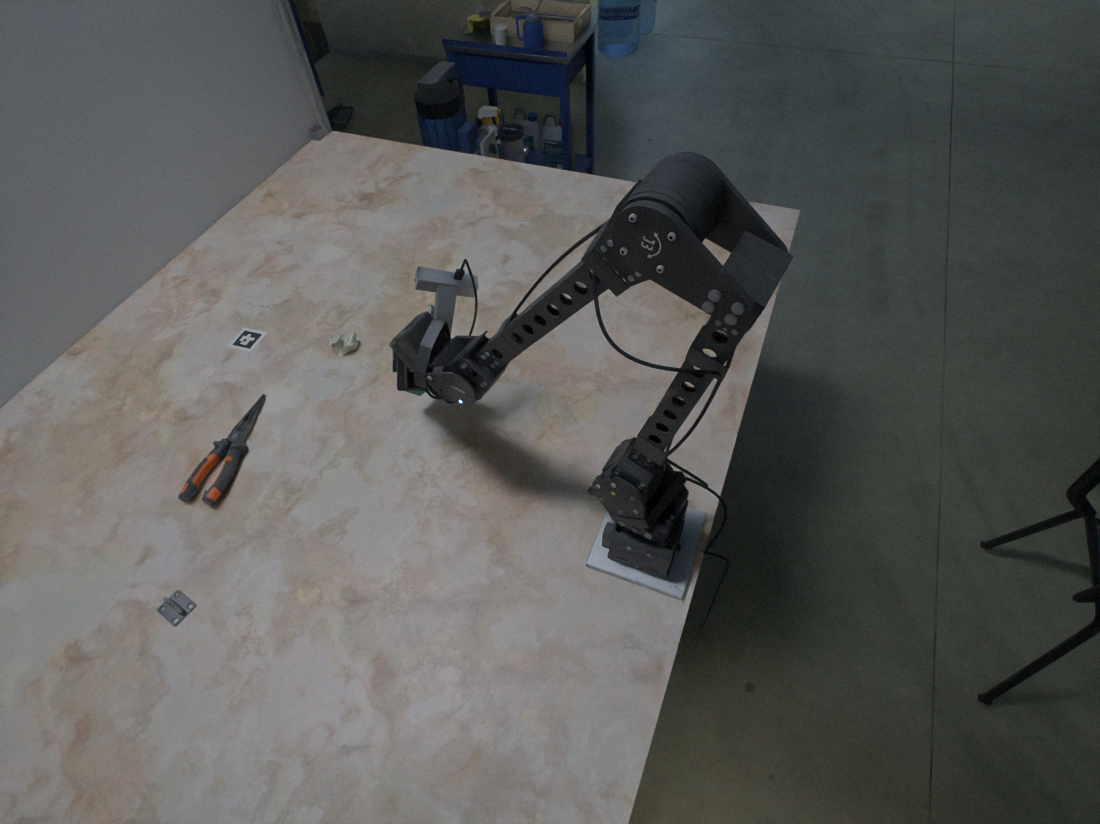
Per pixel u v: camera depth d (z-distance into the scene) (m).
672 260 0.474
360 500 1.002
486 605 0.883
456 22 3.721
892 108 3.306
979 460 1.977
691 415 1.064
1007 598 1.709
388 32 3.935
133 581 0.940
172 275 1.390
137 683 0.847
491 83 2.387
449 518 0.972
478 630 0.862
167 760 0.786
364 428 1.091
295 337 1.243
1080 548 1.782
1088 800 1.421
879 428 2.075
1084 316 2.322
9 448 1.114
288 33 1.526
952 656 1.627
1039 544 1.797
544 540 0.939
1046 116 3.166
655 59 3.829
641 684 0.806
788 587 1.766
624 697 0.797
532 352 1.177
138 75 1.244
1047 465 1.951
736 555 1.834
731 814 1.448
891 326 2.352
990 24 3.834
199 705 0.824
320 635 0.871
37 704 0.838
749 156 3.113
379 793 0.749
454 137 2.142
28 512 1.028
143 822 0.746
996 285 2.450
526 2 2.398
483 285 1.303
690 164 0.476
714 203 0.478
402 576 0.917
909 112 3.271
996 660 1.615
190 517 1.002
